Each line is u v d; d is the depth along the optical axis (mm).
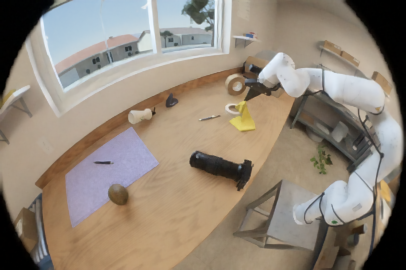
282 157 1541
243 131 592
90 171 428
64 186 357
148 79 661
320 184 1175
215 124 629
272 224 435
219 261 781
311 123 1627
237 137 564
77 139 479
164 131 600
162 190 398
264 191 1236
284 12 1014
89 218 292
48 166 348
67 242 191
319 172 1277
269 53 1149
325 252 453
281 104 807
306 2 541
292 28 1155
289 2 785
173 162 477
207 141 550
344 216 151
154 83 710
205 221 329
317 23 736
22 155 174
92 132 523
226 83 826
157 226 314
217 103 775
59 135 374
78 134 474
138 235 287
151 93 737
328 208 226
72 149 451
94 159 475
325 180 1198
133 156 492
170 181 422
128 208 345
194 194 390
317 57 1174
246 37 838
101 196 358
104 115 564
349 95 135
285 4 869
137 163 468
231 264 750
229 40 932
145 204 361
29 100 158
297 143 1715
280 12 1063
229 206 359
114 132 611
